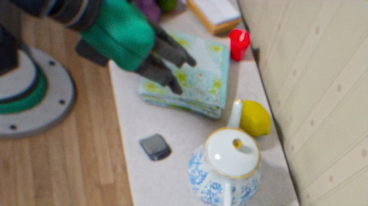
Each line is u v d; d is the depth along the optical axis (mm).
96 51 318
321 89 510
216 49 627
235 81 680
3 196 1044
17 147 1110
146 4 584
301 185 651
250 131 610
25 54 1101
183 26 668
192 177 484
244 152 448
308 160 601
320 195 582
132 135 539
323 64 491
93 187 1177
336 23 441
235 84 677
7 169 1074
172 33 600
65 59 1294
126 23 293
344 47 434
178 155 564
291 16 557
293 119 628
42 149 1144
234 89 671
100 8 275
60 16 258
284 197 635
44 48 1270
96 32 284
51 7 251
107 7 279
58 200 1111
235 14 690
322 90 508
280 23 602
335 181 524
